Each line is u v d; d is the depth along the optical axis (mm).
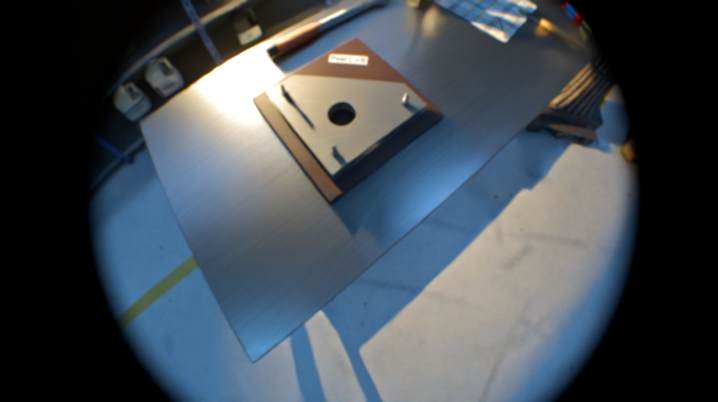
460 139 501
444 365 1119
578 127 1438
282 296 398
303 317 388
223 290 400
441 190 463
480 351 1137
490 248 1312
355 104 480
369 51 561
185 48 1697
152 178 1452
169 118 522
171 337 1141
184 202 453
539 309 1198
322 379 1099
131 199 1402
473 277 1261
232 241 429
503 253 1302
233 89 547
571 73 579
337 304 1218
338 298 1228
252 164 481
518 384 1074
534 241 1323
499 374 1096
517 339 1151
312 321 1190
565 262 1279
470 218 1370
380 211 448
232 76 562
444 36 609
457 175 473
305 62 574
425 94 540
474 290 1239
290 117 469
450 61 577
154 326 1154
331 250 424
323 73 537
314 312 391
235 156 487
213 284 403
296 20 1770
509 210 1386
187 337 1146
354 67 544
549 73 574
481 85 552
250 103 532
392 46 593
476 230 1347
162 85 1444
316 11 1806
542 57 594
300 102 481
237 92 544
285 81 501
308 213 447
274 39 604
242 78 559
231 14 1480
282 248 425
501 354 1129
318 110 475
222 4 1216
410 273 1270
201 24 1201
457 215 1376
